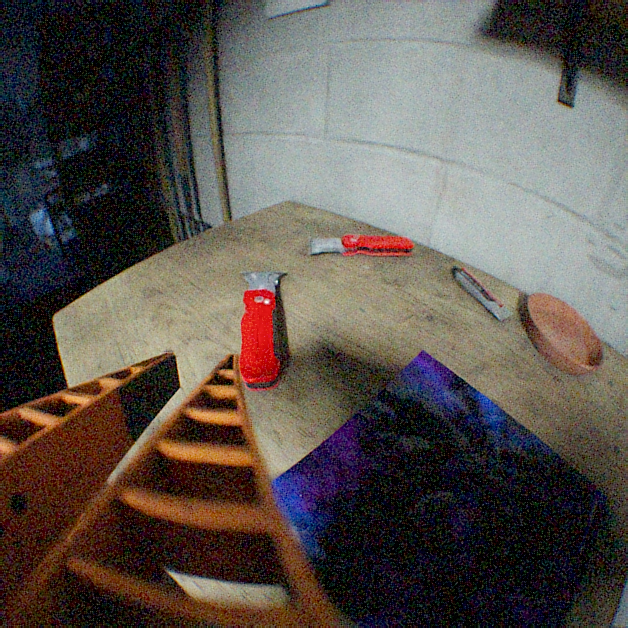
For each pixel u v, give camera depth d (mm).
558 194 246
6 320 636
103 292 311
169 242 1108
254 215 506
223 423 50
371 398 215
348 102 372
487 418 193
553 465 148
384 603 94
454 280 357
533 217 291
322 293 319
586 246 246
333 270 358
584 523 97
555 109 180
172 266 360
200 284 327
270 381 208
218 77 491
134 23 483
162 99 670
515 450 166
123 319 272
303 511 144
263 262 369
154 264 365
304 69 372
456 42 206
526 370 233
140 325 267
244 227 461
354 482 160
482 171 310
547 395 206
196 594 93
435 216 404
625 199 166
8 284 827
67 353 225
